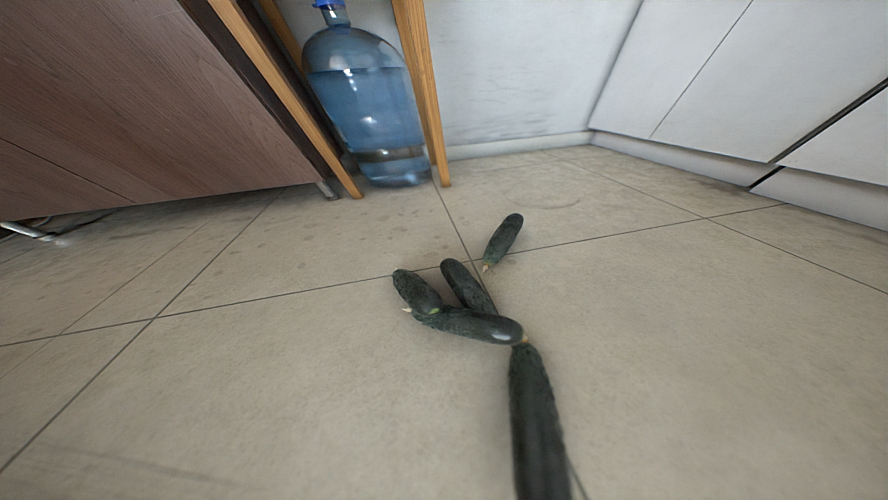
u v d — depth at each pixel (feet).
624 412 0.678
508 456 0.615
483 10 1.795
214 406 0.764
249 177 1.612
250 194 2.422
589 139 3.146
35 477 0.644
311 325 1.004
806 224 1.364
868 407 0.650
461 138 2.740
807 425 0.627
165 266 1.445
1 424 0.762
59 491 0.617
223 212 2.079
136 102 1.137
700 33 1.656
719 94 1.659
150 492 0.604
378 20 1.720
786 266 1.103
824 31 1.202
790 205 1.547
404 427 0.683
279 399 0.768
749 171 1.755
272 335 0.976
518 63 2.170
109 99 1.107
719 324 0.884
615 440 0.628
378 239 1.538
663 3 1.805
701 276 1.087
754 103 1.512
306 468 0.622
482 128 2.684
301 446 0.662
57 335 1.054
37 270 1.503
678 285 1.052
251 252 1.511
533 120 2.733
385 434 0.672
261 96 1.267
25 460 0.678
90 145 1.252
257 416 0.732
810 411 0.651
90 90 1.066
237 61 1.153
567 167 2.460
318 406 0.743
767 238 1.282
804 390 0.693
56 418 0.766
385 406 0.731
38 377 0.889
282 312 1.075
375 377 0.806
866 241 1.209
